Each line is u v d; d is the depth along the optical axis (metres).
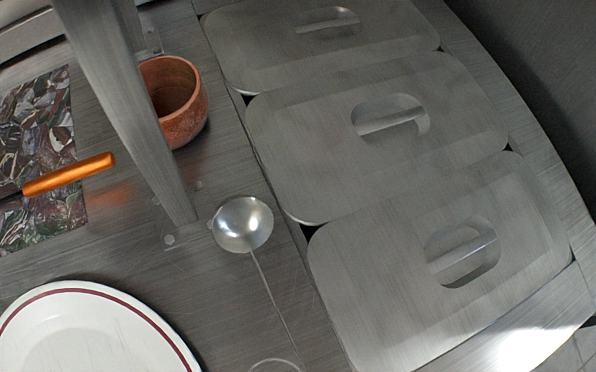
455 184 0.421
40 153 0.406
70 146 0.412
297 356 0.319
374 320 0.354
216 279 0.368
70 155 0.408
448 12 0.559
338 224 0.393
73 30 0.135
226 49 0.477
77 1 0.124
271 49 0.479
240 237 0.385
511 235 0.399
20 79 0.452
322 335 0.353
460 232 0.418
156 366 0.316
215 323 0.350
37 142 0.411
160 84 0.427
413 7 0.545
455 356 0.349
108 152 0.365
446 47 0.521
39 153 0.406
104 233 0.376
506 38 0.519
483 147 0.446
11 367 0.291
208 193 0.399
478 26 0.568
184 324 0.347
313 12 0.521
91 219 0.381
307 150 0.422
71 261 0.360
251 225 0.387
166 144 0.257
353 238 0.387
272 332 0.351
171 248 0.374
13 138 0.411
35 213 0.375
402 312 0.358
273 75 0.463
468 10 0.573
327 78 0.468
